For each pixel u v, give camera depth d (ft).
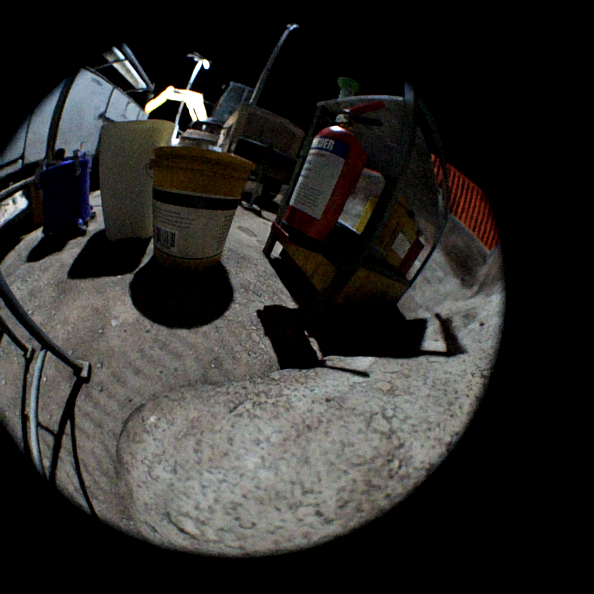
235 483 0.211
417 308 2.650
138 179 1.325
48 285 0.866
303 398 0.582
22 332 0.408
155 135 1.008
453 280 1.534
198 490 0.183
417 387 0.271
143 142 1.011
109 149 0.862
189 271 1.598
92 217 2.113
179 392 0.716
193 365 0.967
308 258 1.727
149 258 1.675
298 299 1.851
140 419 0.513
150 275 1.479
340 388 0.588
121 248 1.673
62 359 0.434
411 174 0.905
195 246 1.402
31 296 0.660
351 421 0.341
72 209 1.305
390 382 0.432
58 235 1.461
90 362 0.686
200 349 1.074
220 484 0.209
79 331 0.789
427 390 0.205
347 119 0.473
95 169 3.318
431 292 2.356
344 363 0.894
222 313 1.387
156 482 0.199
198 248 1.430
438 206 0.803
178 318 1.215
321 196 0.855
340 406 0.464
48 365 0.461
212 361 1.030
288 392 0.666
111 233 1.639
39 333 0.299
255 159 4.615
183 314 1.259
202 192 1.052
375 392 0.427
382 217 0.747
